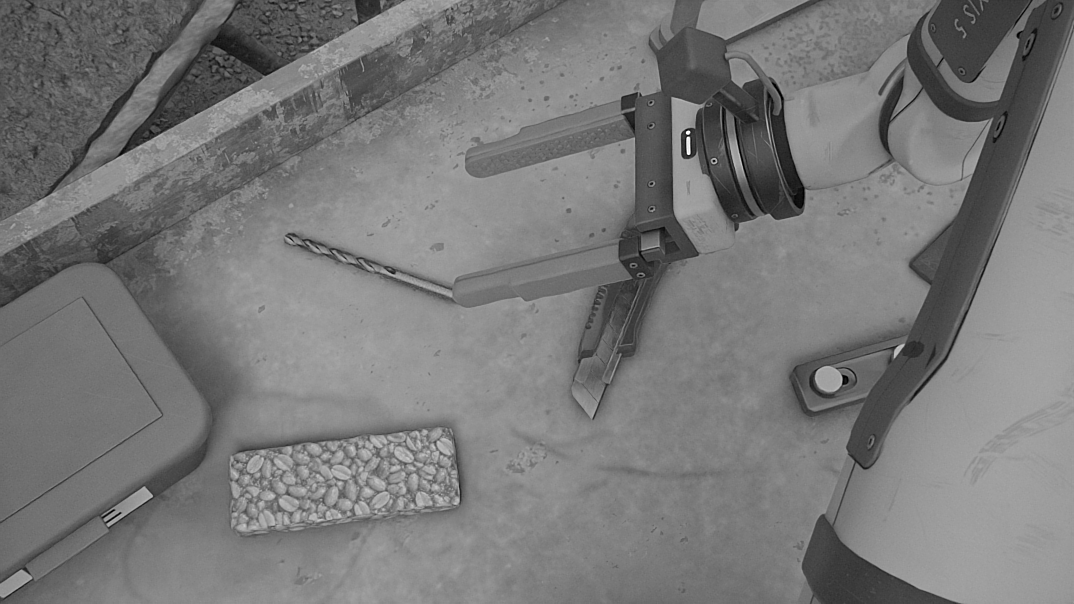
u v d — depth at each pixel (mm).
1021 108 284
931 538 267
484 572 630
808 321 695
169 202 685
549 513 644
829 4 788
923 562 267
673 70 531
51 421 588
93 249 676
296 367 673
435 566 630
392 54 707
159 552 629
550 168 731
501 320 689
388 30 696
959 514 264
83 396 594
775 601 629
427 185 724
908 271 710
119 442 585
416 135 738
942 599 265
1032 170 276
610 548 637
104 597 619
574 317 691
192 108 1679
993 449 263
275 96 675
